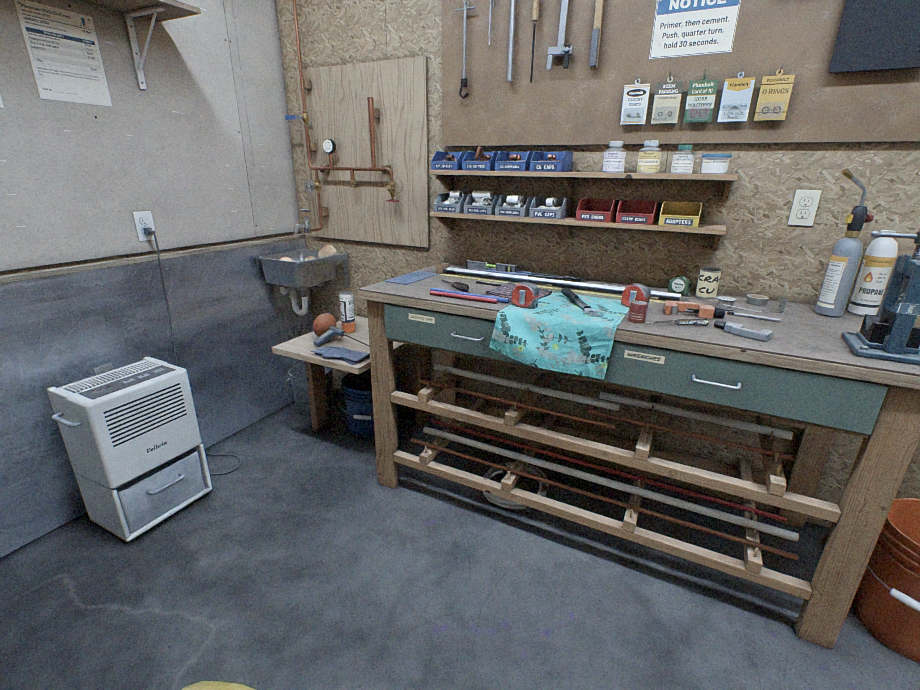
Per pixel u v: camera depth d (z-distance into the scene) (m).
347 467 2.153
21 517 1.654
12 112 1.475
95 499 1.684
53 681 1.240
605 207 1.806
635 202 1.753
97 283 1.739
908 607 1.304
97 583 1.534
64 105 1.587
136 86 1.769
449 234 2.181
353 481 2.057
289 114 2.389
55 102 1.565
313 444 2.328
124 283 1.822
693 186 1.675
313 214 2.495
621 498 1.977
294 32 2.229
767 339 1.245
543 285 1.827
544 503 1.668
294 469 2.132
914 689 1.255
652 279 1.834
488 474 2.041
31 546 1.678
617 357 1.364
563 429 2.170
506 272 1.990
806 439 1.717
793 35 1.417
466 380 2.393
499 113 1.887
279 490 1.991
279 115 2.354
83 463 1.632
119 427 1.579
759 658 1.329
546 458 2.245
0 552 1.617
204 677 1.256
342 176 2.334
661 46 1.571
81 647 1.329
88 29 1.609
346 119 2.223
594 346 1.372
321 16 2.139
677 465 1.422
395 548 1.696
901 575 1.307
